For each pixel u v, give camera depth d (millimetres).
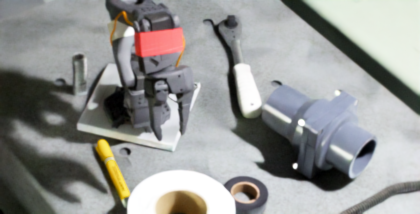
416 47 2148
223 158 1899
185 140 1925
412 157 1928
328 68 2080
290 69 2072
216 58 2082
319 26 2240
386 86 2138
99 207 1805
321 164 1847
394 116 1998
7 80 2006
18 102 1967
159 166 1877
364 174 1892
